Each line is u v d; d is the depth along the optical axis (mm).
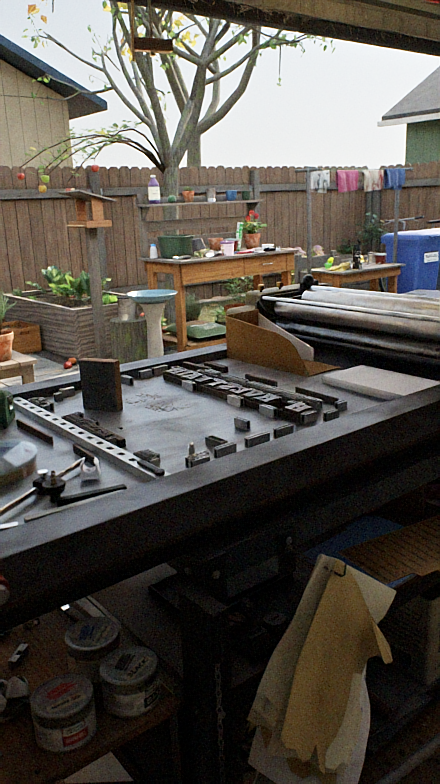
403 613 1591
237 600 1370
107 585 953
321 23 2183
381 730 1443
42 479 1013
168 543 947
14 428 1323
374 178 6692
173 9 1845
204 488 968
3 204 6863
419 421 1288
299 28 2131
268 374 1655
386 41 2392
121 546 893
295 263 7554
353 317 1689
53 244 7289
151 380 1642
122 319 5091
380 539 1582
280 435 1206
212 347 1877
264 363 1729
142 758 1408
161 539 935
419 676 1591
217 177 8495
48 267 6902
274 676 1062
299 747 968
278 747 1005
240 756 1341
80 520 873
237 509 1019
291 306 1860
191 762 1177
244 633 1262
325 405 1391
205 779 1148
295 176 9336
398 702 1511
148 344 4819
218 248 5613
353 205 10202
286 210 9354
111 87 6928
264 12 2032
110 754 1359
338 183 6391
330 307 1689
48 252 7271
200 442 1206
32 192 6989
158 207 8035
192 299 6080
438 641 1572
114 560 891
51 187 7156
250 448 1103
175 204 5303
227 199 5714
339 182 6389
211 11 1914
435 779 1493
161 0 1809
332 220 9974
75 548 848
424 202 9704
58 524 865
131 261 7944
